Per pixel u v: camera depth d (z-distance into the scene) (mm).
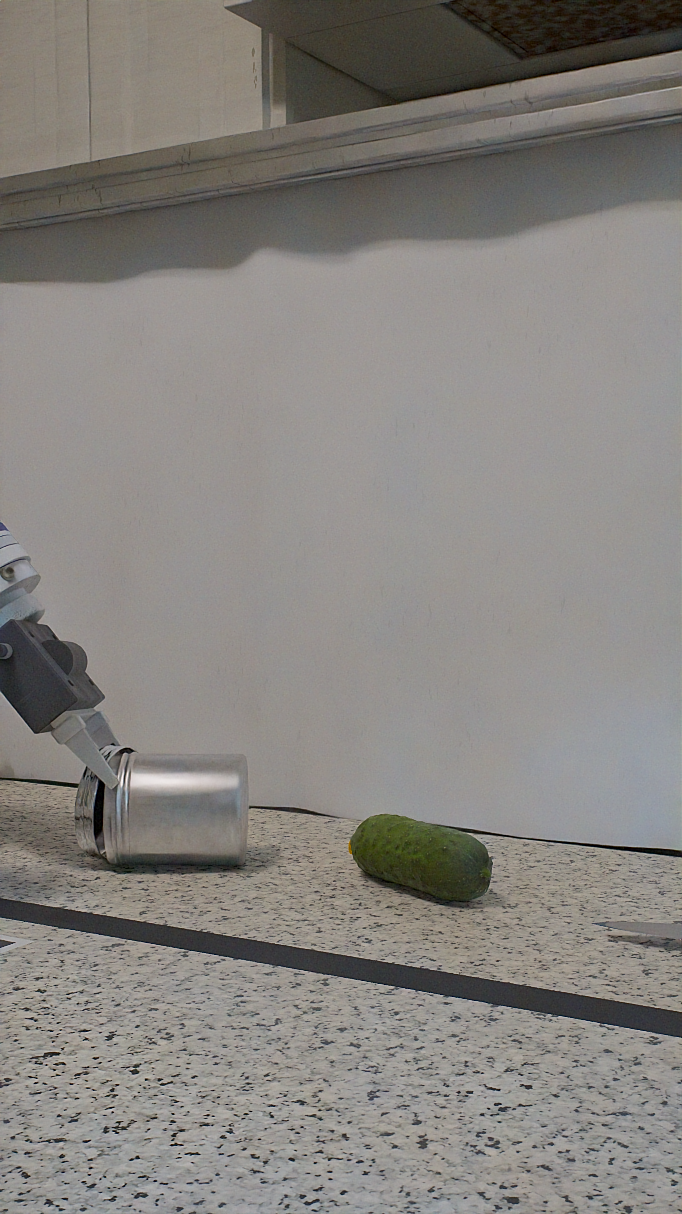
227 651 1329
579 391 1127
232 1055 683
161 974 810
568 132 1092
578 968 815
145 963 831
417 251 1197
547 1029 716
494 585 1181
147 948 861
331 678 1257
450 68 1978
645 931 859
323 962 829
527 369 1152
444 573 1207
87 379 1393
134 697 1367
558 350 1135
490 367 1175
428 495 1210
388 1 1729
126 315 1364
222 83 1919
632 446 1106
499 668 1179
